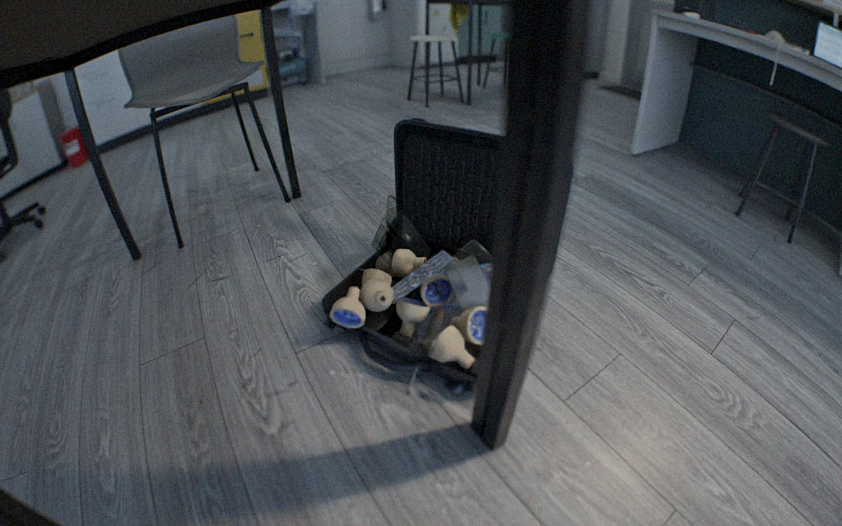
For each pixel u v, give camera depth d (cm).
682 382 66.9
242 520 48.3
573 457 57.4
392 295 78.6
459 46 365.0
